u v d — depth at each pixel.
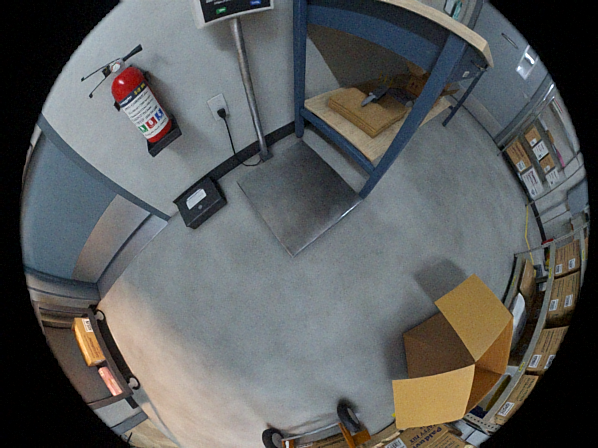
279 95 0.736
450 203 0.942
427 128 1.163
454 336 0.435
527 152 0.808
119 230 0.688
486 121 1.247
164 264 0.781
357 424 0.404
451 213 0.919
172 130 0.432
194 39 0.268
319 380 0.630
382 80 0.956
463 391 0.196
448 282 0.783
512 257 0.815
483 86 0.938
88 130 0.191
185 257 0.801
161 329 0.658
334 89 0.919
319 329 0.721
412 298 0.763
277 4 0.284
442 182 0.991
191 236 0.838
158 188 0.656
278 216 0.802
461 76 0.262
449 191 0.971
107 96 0.185
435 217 0.906
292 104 0.844
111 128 0.279
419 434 0.259
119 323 0.609
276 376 0.633
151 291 0.724
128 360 0.515
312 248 0.839
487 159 1.146
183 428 0.363
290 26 0.407
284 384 0.618
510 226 0.911
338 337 0.708
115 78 0.145
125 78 0.167
